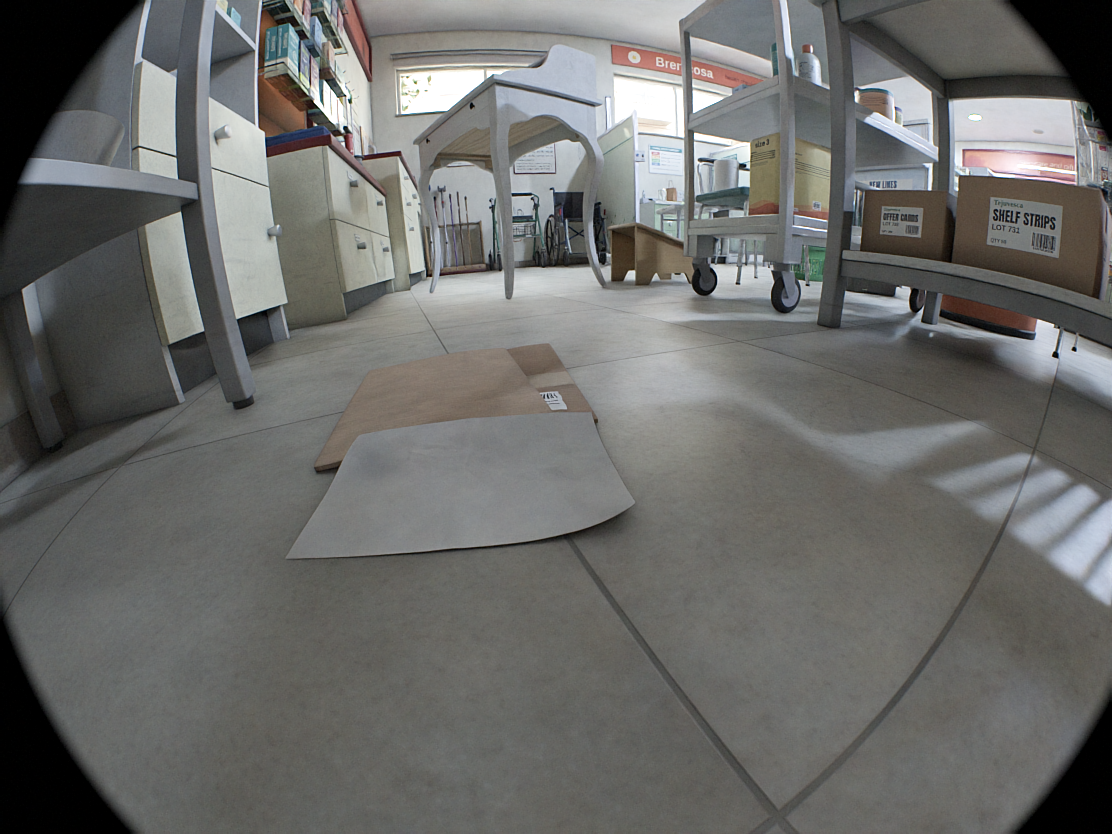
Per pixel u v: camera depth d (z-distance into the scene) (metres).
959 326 0.885
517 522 0.218
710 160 1.808
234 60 0.566
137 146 0.295
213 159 0.508
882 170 2.393
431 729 0.111
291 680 0.121
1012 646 0.099
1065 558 0.126
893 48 0.502
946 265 0.461
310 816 0.074
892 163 0.984
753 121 0.865
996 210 0.365
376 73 3.132
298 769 0.088
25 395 0.263
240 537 0.200
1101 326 0.234
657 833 0.078
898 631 0.128
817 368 0.472
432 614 0.160
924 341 0.652
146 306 0.398
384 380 0.471
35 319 0.287
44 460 0.292
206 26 0.215
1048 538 0.145
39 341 0.302
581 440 0.306
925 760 0.076
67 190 0.122
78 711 0.064
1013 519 0.170
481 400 0.373
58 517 0.186
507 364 0.492
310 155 0.924
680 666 0.133
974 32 0.321
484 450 0.293
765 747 0.099
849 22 0.441
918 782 0.070
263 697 0.111
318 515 0.225
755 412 0.348
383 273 1.797
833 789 0.079
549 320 0.842
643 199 4.476
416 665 0.135
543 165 4.130
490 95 1.024
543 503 0.234
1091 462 0.201
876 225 0.595
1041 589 0.117
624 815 0.085
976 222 0.407
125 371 0.415
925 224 0.500
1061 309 0.292
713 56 3.872
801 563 0.175
